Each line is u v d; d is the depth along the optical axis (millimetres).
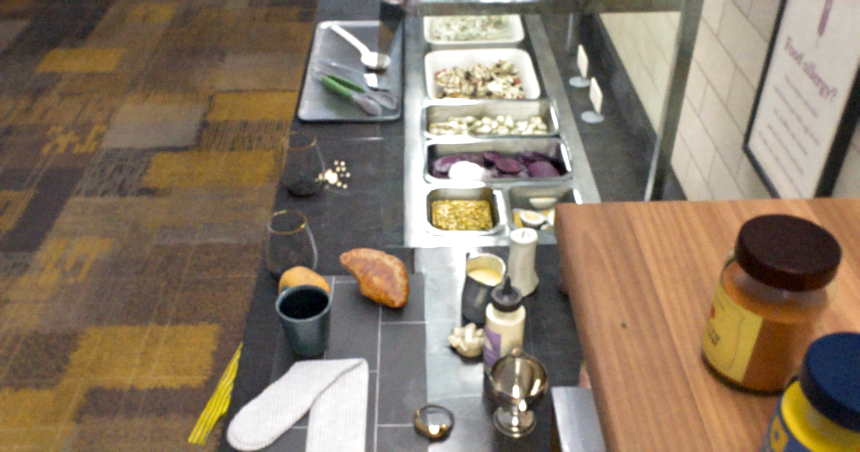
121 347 2578
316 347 1275
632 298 688
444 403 1214
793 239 555
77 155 3499
